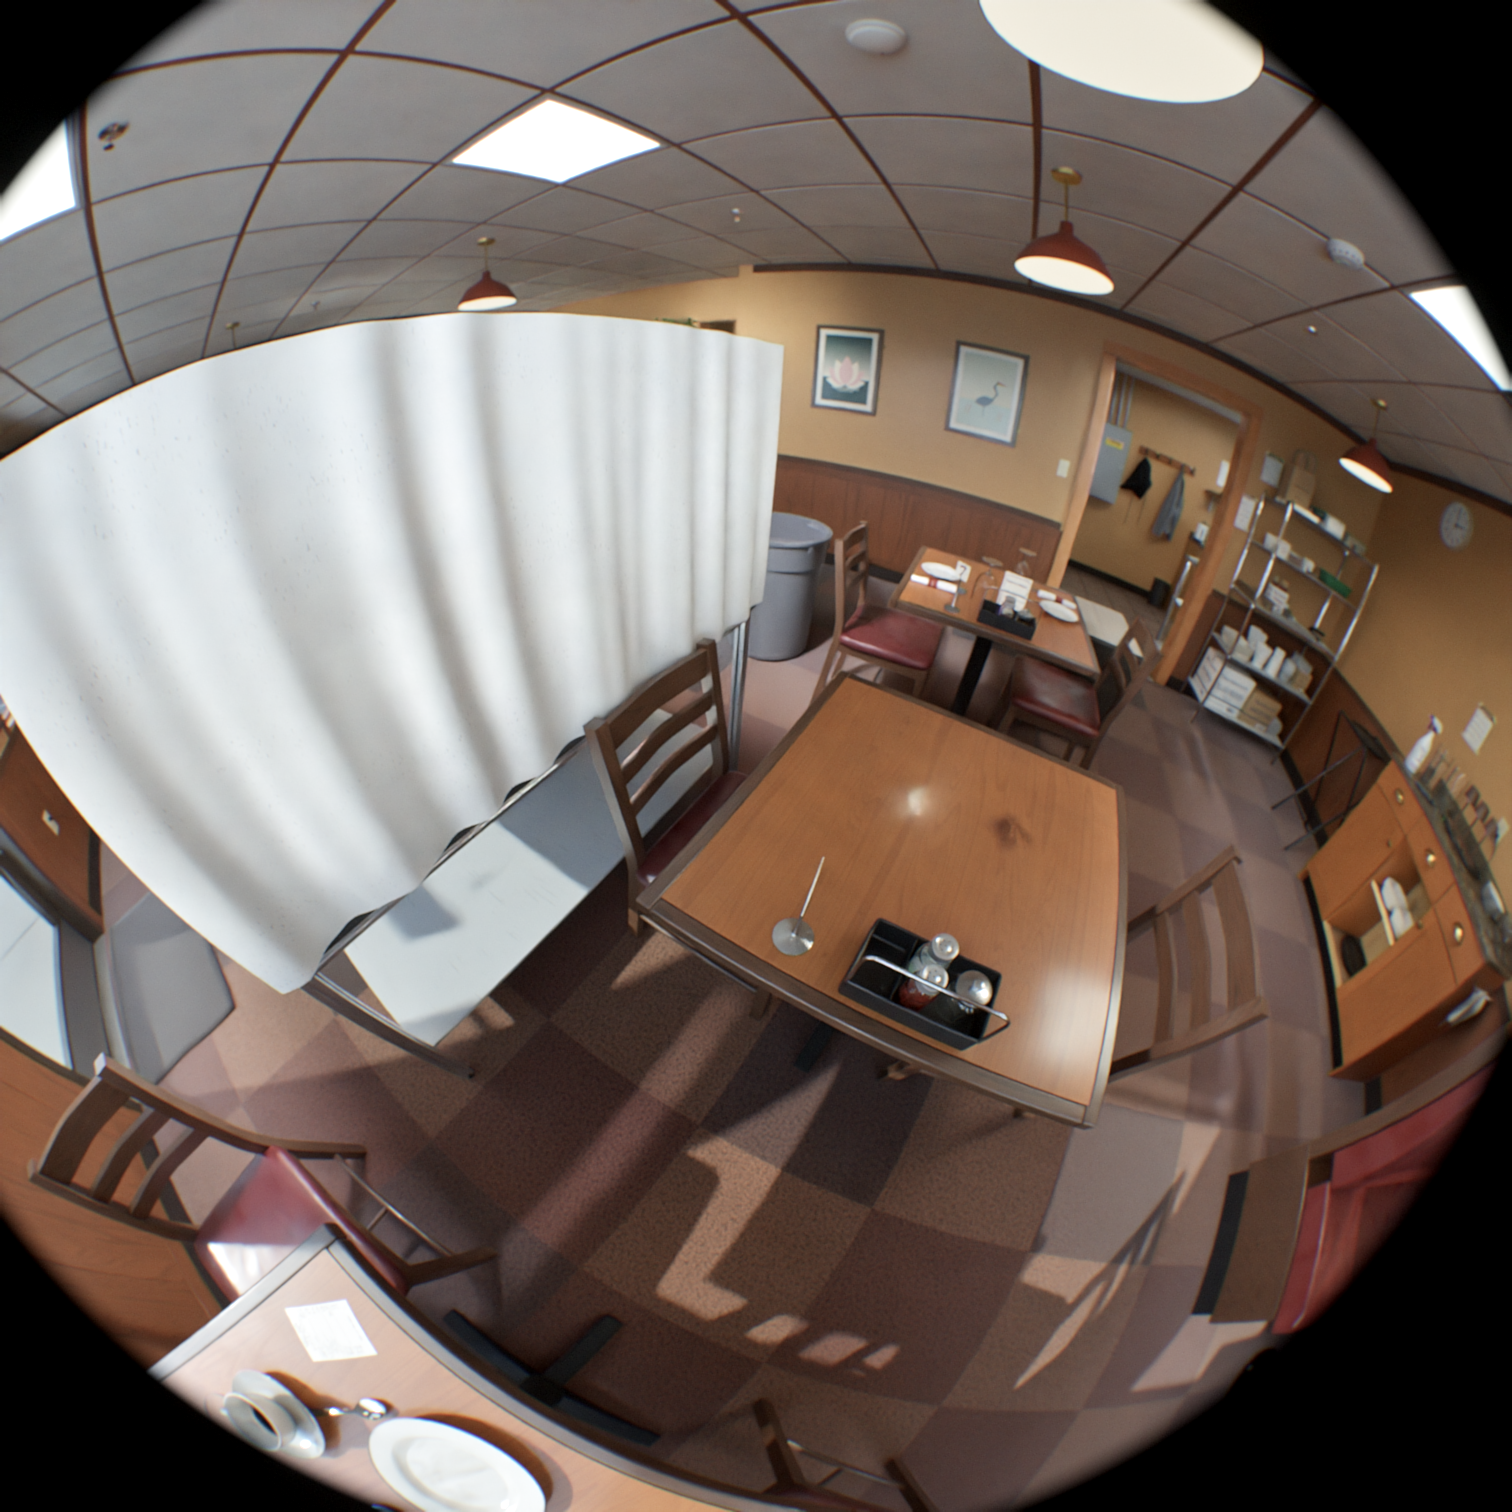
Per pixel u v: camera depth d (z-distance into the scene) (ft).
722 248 7.333
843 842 2.455
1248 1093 1.812
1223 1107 1.867
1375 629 3.102
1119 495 12.129
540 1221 2.162
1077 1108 1.181
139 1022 2.182
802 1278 1.829
